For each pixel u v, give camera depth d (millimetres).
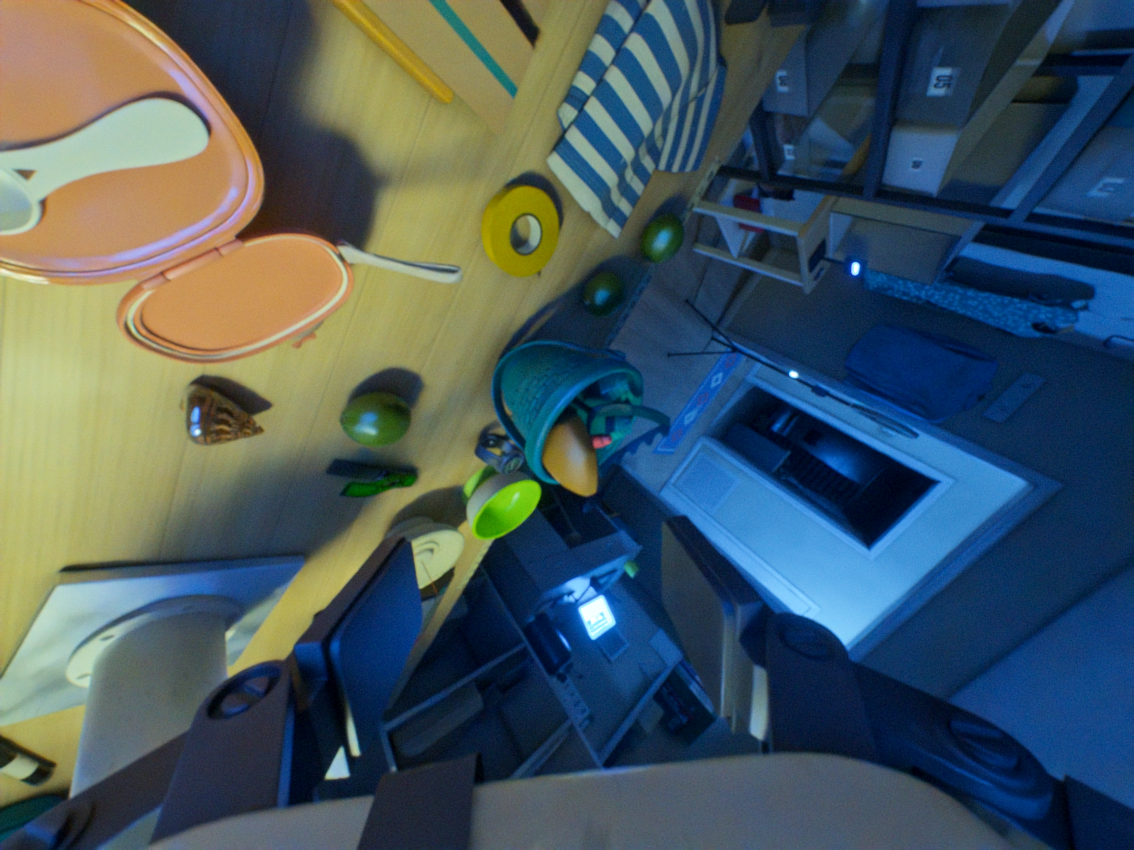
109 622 337
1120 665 1360
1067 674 1501
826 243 1486
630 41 310
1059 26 847
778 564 3901
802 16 424
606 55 326
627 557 2429
